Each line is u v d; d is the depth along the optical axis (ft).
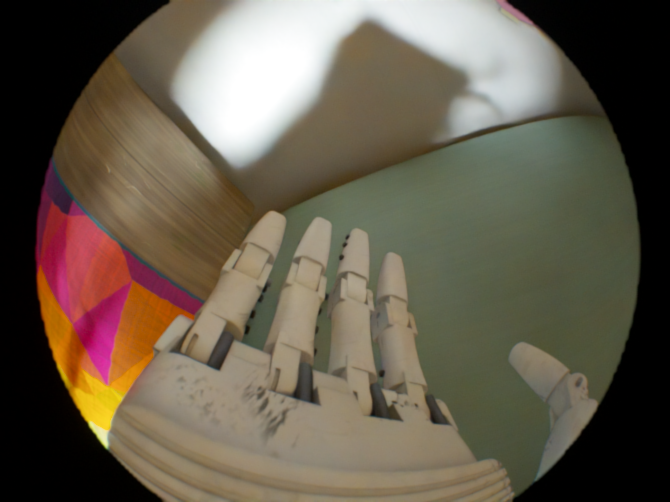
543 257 0.515
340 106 0.943
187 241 0.806
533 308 0.473
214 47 0.678
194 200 0.874
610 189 0.413
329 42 0.715
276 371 0.175
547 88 0.668
